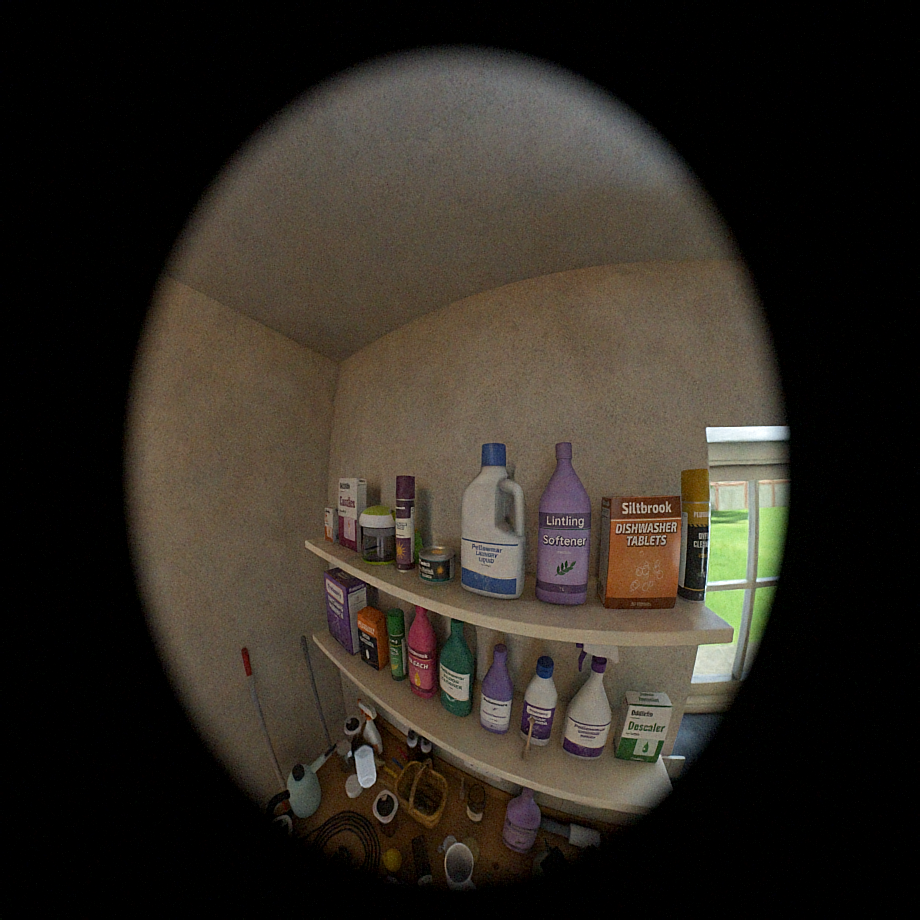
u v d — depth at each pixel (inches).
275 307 21.89
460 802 16.91
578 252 16.83
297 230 13.56
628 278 15.94
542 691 13.14
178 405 13.93
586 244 15.68
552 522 13.93
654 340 14.82
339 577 25.91
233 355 20.30
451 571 18.40
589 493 17.82
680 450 13.48
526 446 21.14
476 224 15.97
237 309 19.50
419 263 20.46
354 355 37.30
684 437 13.30
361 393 34.75
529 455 20.93
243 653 18.68
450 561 18.34
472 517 16.58
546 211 13.69
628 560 10.97
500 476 16.26
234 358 20.50
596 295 17.84
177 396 13.72
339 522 26.84
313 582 33.18
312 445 34.93
